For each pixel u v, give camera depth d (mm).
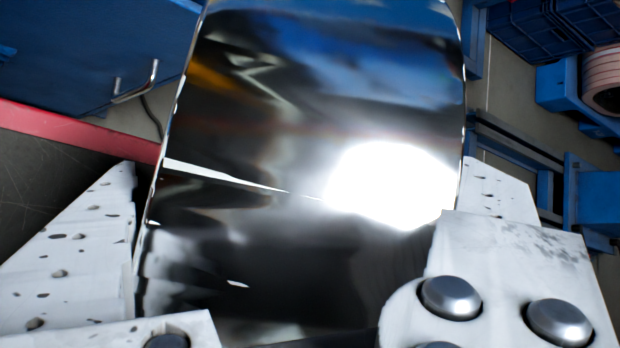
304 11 101
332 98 92
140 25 612
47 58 751
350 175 89
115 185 97
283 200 87
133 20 601
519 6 2131
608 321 52
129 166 106
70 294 65
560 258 61
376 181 90
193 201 85
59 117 262
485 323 50
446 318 51
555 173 2431
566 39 2220
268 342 89
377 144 92
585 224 2335
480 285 55
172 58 696
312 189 88
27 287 66
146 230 84
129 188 96
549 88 2434
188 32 614
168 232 84
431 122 95
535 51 2353
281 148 88
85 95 900
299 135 89
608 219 2263
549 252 62
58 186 256
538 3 2071
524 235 65
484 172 115
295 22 98
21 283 67
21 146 247
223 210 85
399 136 93
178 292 86
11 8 609
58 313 61
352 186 89
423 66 101
